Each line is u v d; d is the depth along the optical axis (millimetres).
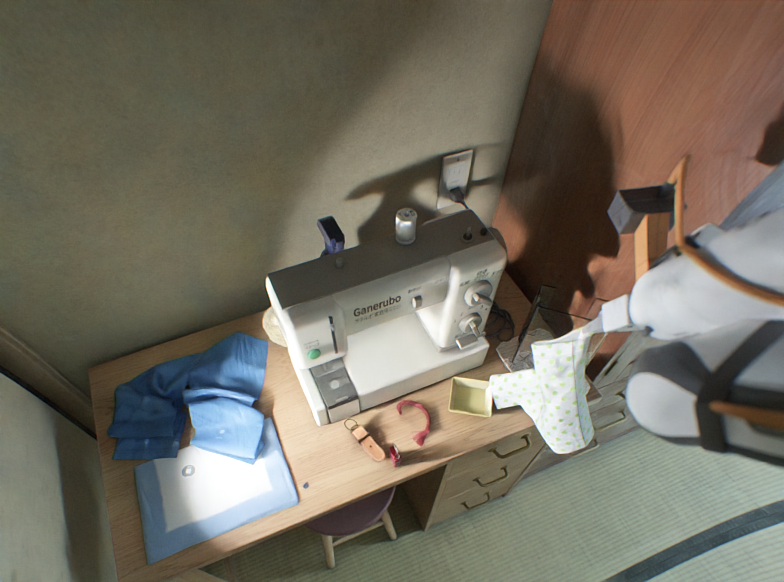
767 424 322
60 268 788
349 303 677
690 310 448
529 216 968
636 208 528
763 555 1454
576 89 746
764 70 558
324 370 866
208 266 906
